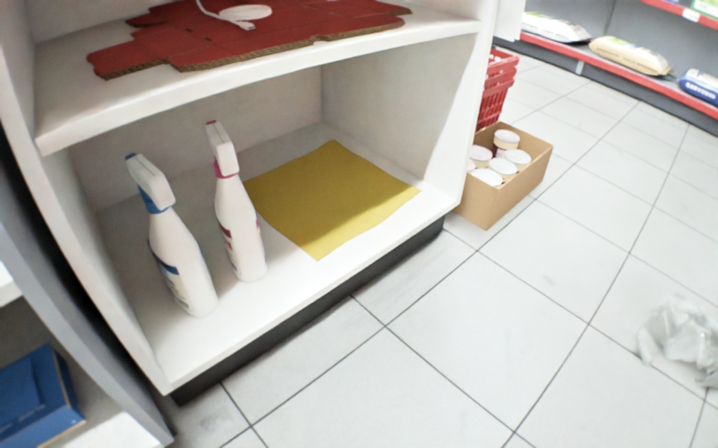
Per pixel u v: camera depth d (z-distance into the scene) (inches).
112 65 13.82
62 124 10.35
